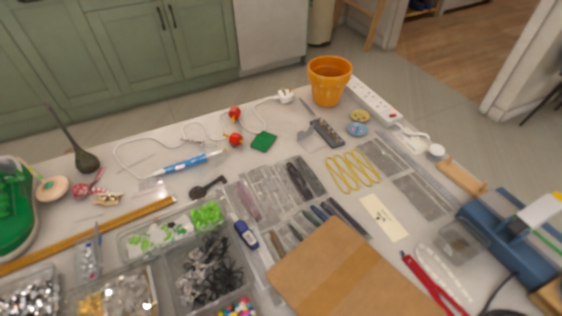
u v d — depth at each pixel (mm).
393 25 2653
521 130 2022
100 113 2209
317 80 914
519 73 1856
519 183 1713
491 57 2703
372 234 675
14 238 639
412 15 3188
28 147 2006
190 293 571
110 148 887
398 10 2561
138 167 832
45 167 839
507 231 616
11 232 643
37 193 738
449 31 3088
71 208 741
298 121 956
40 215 728
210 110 2248
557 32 1622
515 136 1983
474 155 1872
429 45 2887
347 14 3181
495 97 2026
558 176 1742
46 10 1657
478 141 1957
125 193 770
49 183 741
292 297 566
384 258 624
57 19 1704
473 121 2097
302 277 592
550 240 595
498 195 673
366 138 895
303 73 2583
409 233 675
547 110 2164
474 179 763
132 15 1844
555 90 1818
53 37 1751
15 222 662
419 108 2212
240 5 2072
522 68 1832
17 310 564
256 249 650
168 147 882
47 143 2030
